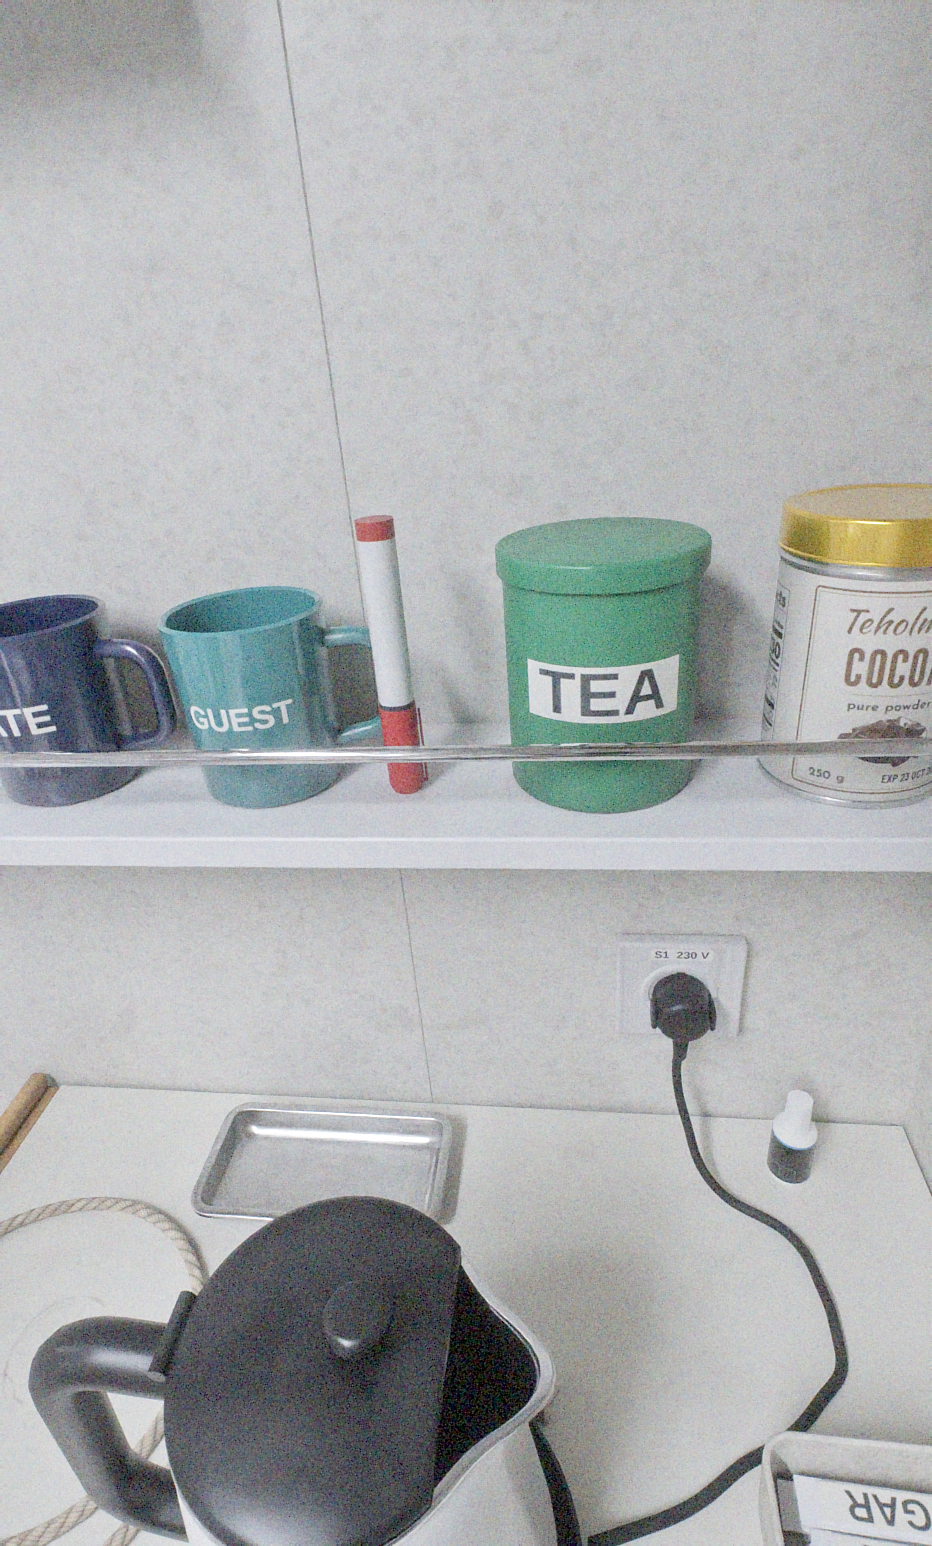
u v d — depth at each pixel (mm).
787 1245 521
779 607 360
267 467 422
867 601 321
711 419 386
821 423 381
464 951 566
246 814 401
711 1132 599
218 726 381
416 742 395
